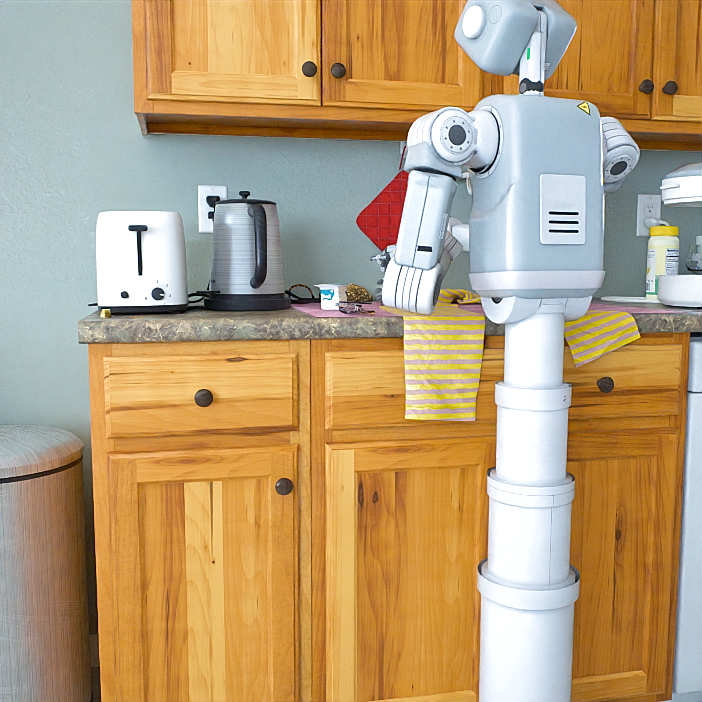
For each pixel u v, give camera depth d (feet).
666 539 5.325
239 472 4.687
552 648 4.114
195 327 4.533
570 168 3.909
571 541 5.209
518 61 4.088
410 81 5.676
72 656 5.567
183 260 5.027
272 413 4.689
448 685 5.140
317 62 5.519
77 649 5.625
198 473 4.639
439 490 4.982
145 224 4.868
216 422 4.628
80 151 6.255
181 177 6.431
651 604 5.356
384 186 6.777
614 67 5.977
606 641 5.344
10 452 5.187
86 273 6.362
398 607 5.011
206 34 5.361
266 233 5.151
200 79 5.361
